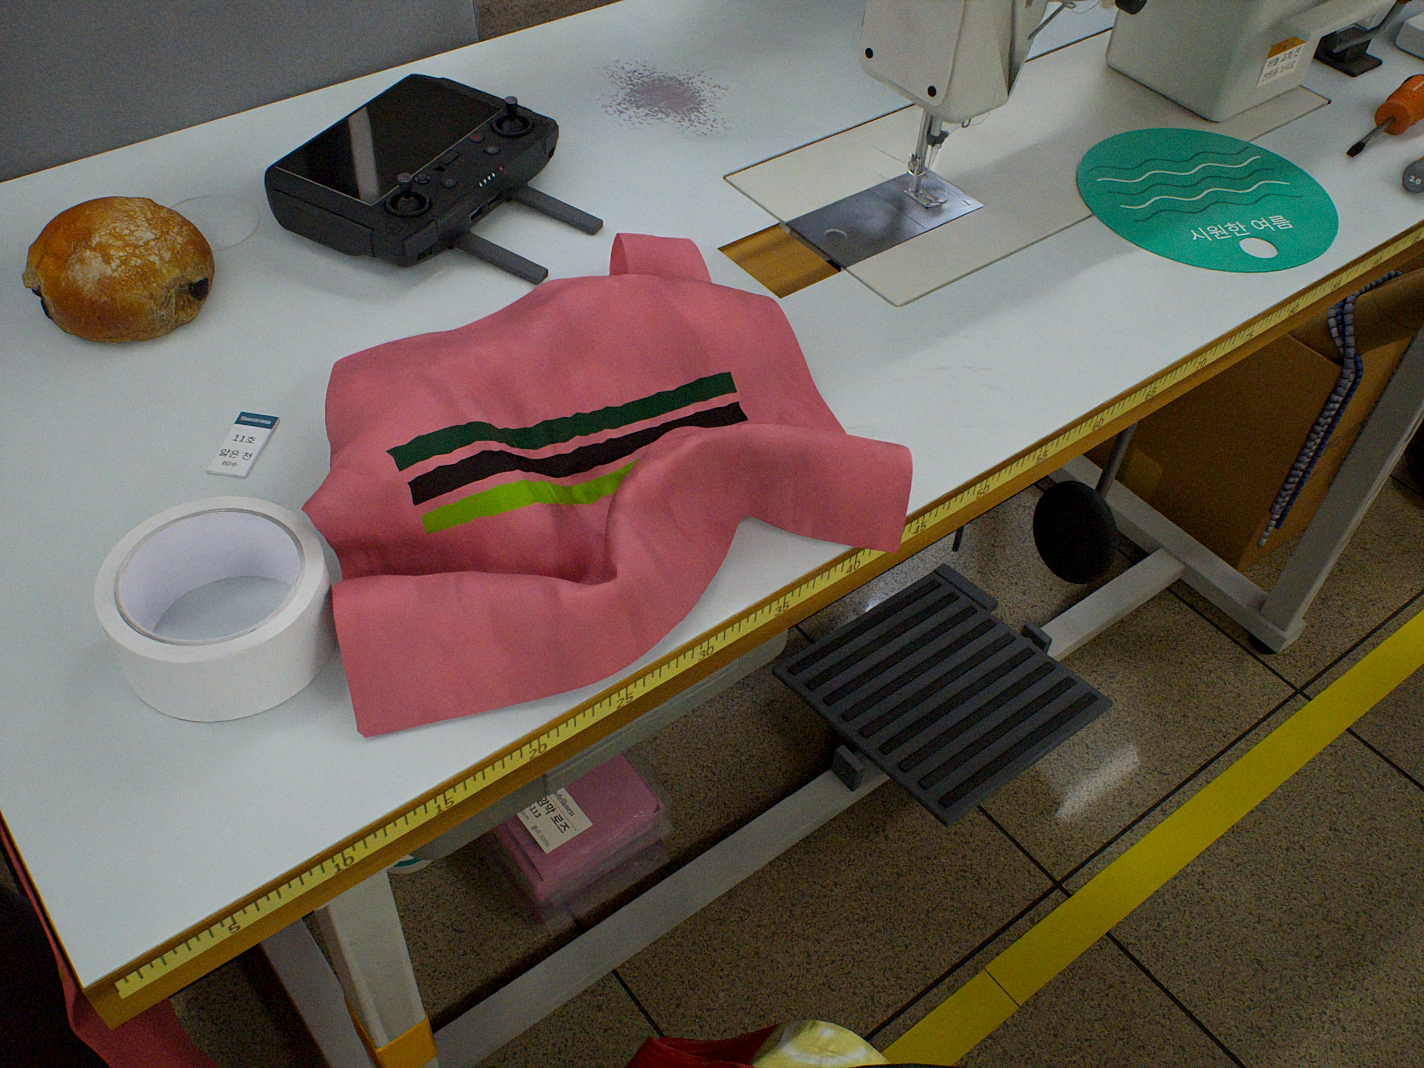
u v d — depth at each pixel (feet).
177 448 2.338
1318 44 3.599
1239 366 5.117
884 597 5.474
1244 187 3.099
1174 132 3.258
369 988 2.254
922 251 2.865
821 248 2.854
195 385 2.453
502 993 4.091
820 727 5.011
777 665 4.919
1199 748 5.032
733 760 4.891
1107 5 2.637
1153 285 2.822
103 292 2.421
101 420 2.377
